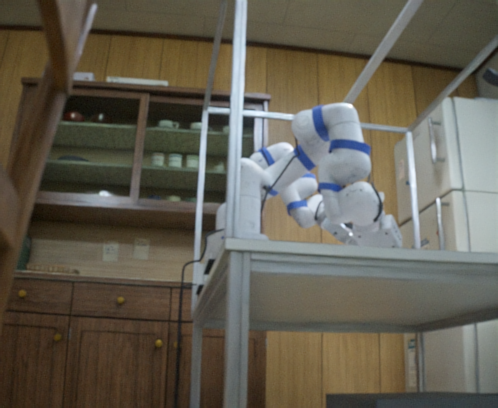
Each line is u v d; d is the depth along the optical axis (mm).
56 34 371
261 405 2140
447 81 3327
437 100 2082
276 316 1798
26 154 424
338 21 2964
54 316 2124
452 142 2360
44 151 436
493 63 3154
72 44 417
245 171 1305
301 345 2686
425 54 3237
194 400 1855
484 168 2345
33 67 2935
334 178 1225
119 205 2424
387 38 1728
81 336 2114
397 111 3195
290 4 2834
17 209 406
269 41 3176
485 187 2316
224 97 2671
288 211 1685
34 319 2107
